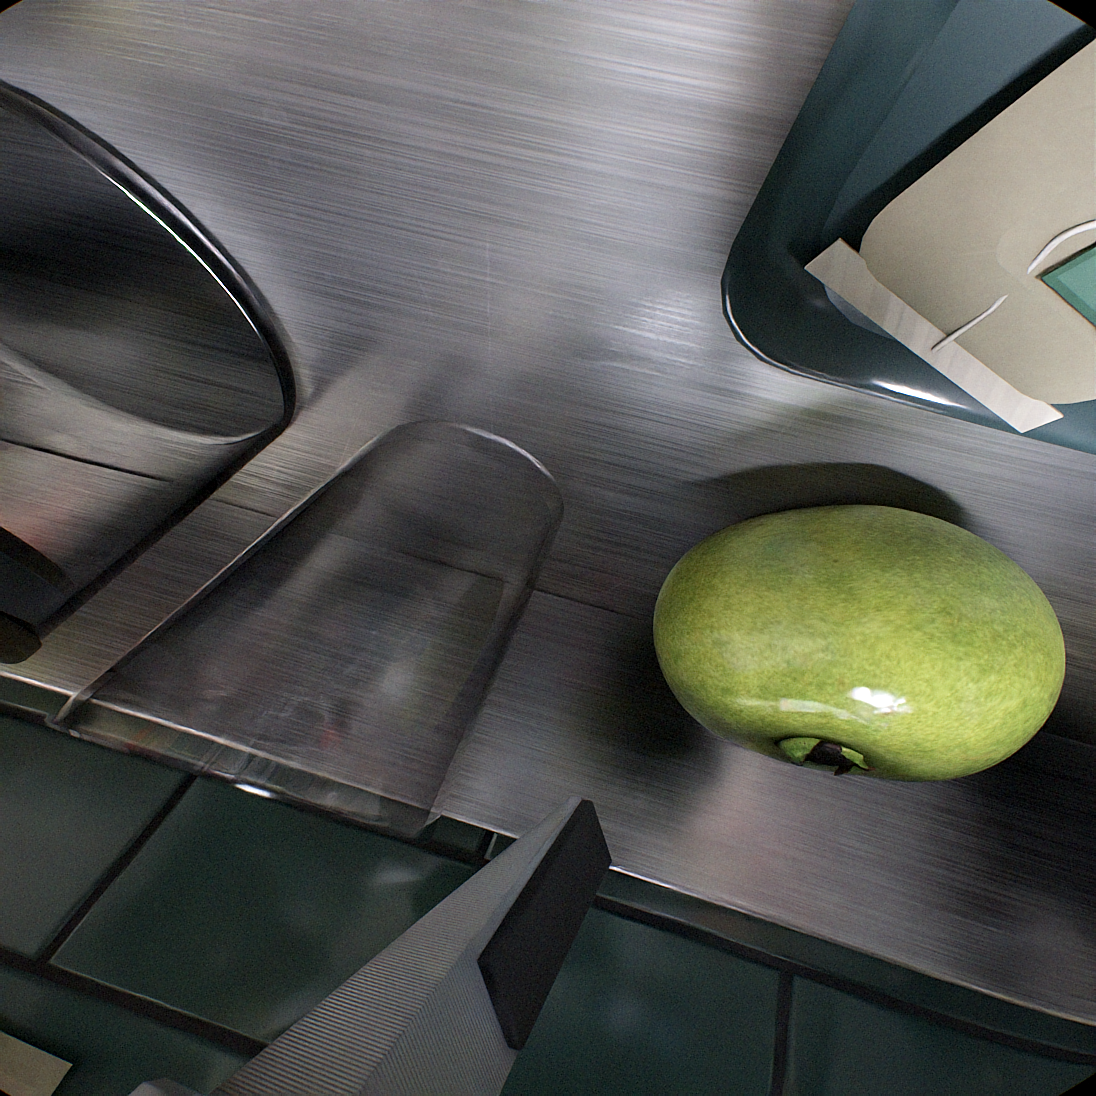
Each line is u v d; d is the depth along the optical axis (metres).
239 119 0.096
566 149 0.085
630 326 0.108
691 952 0.173
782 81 0.072
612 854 0.163
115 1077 0.145
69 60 0.096
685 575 0.119
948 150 0.071
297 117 0.093
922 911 0.162
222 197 0.109
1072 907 0.167
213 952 0.162
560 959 0.073
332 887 0.174
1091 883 0.172
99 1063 0.147
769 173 0.075
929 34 0.063
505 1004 0.063
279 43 0.085
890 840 0.174
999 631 0.090
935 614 0.090
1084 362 0.080
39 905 0.166
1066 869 0.174
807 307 0.091
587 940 0.172
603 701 0.193
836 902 0.162
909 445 0.113
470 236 0.101
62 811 0.181
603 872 0.088
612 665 0.202
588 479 0.152
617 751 0.183
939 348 0.086
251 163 0.102
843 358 0.096
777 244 0.083
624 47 0.074
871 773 0.111
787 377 0.108
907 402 0.098
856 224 0.081
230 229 0.115
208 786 0.189
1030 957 0.158
